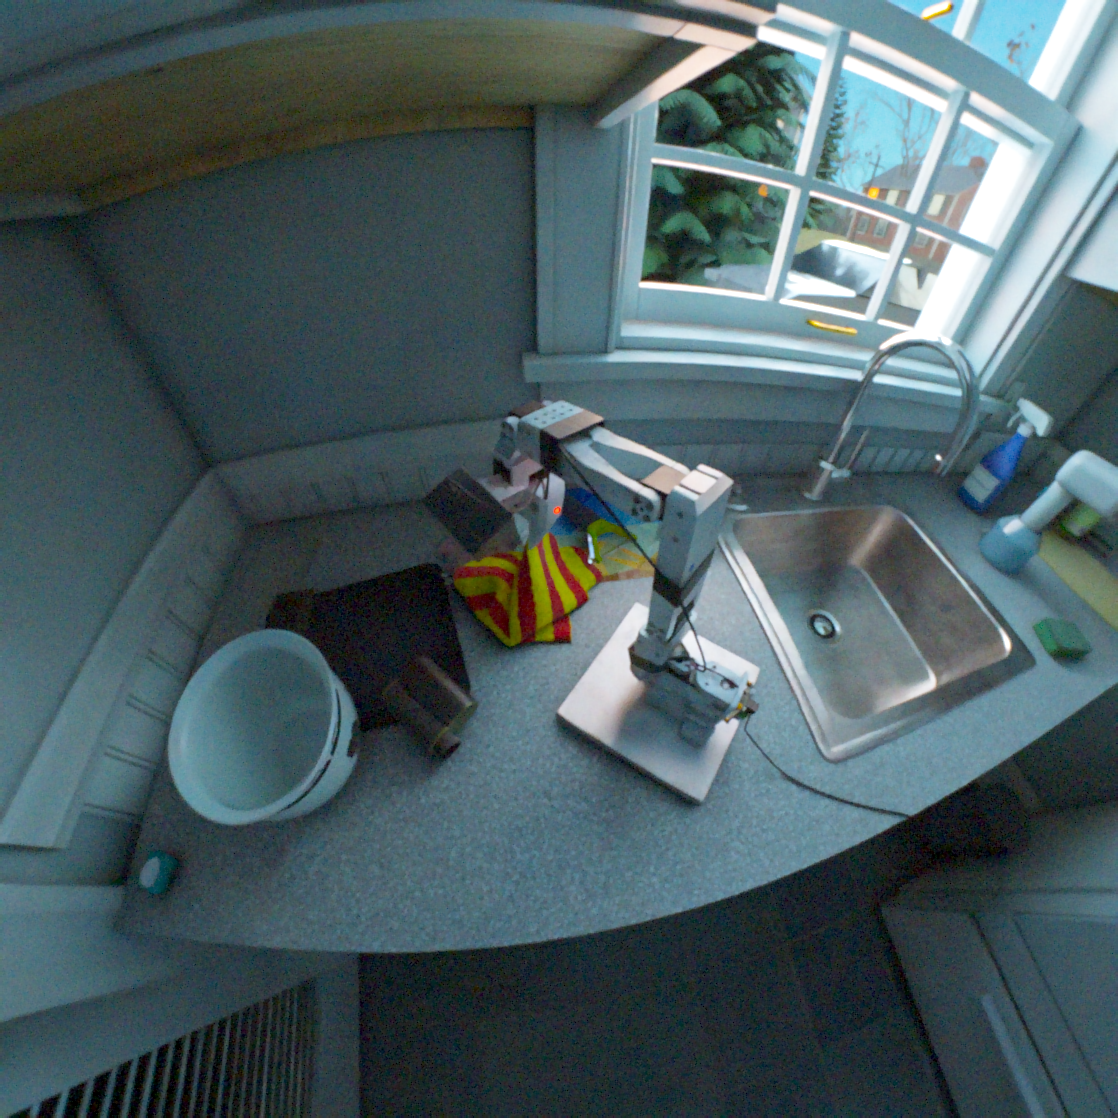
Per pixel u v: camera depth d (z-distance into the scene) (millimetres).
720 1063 604
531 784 361
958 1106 434
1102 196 290
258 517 599
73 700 244
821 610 704
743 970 754
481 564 499
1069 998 326
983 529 635
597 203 343
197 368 393
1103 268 329
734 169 379
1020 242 416
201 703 279
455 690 389
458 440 564
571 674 444
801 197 404
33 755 201
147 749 326
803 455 693
